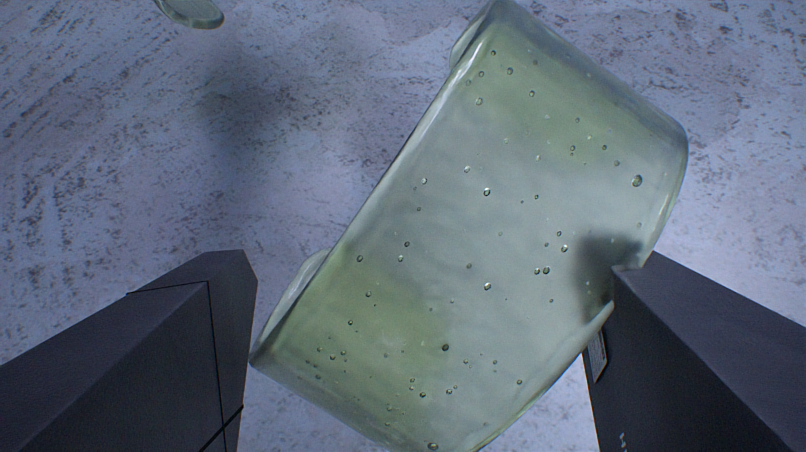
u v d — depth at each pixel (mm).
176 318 81
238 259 108
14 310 218
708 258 210
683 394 62
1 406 58
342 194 232
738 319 66
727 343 61
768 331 63
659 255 91
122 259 225
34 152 252
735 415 51
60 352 70
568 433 185
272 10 284
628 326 79
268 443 190
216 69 268
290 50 271
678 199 221
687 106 241
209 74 267
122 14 289
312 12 281
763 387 52
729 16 263
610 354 88
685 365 61
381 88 256
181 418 81
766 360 57
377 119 249
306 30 276
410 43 268
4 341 212
